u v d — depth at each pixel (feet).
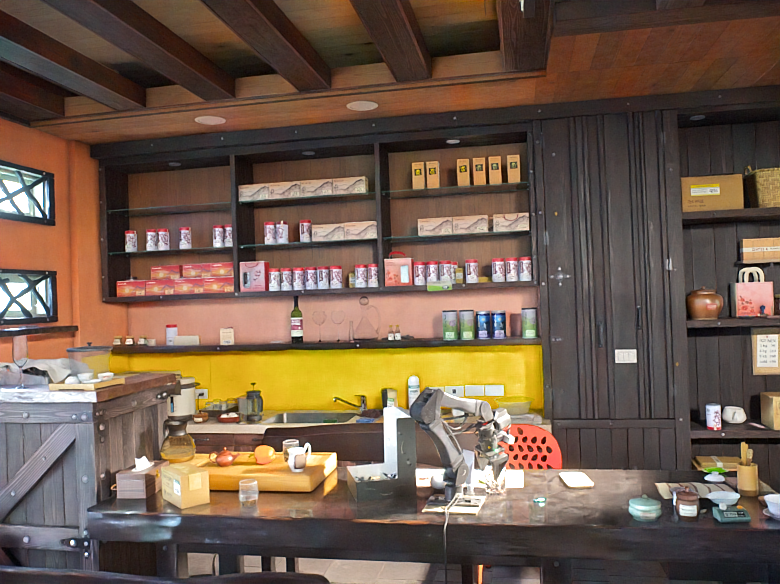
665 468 11.925
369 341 13.391
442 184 13.845
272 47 9.341
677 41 9.387
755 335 12.662
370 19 8.525
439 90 11.314
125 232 14.281
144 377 9.721
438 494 7.994
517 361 13.577
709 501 7.397
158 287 14.036
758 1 7.565
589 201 12.156
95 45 11.394
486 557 7.214
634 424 11.983
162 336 15.099
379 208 13.088
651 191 12.002
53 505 8.570
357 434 9.921
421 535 7.117
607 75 10.801
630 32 9.010
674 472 8.635
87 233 13.919
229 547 7.779
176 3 9.937
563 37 9.124
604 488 8.065
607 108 12.099
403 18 8.537
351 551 7.500
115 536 7.800
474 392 13.710
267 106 11.869
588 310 12.199
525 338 12.648
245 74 13.186
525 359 13.547
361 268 13.225
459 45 12.074
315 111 12.296
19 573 4.475
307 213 14.396
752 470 7.506
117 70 12.654
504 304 13.654
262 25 8.580
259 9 8.136
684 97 11.847
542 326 12.354
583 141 12.185
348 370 14.248
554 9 8.109
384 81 11.089
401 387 14.028
